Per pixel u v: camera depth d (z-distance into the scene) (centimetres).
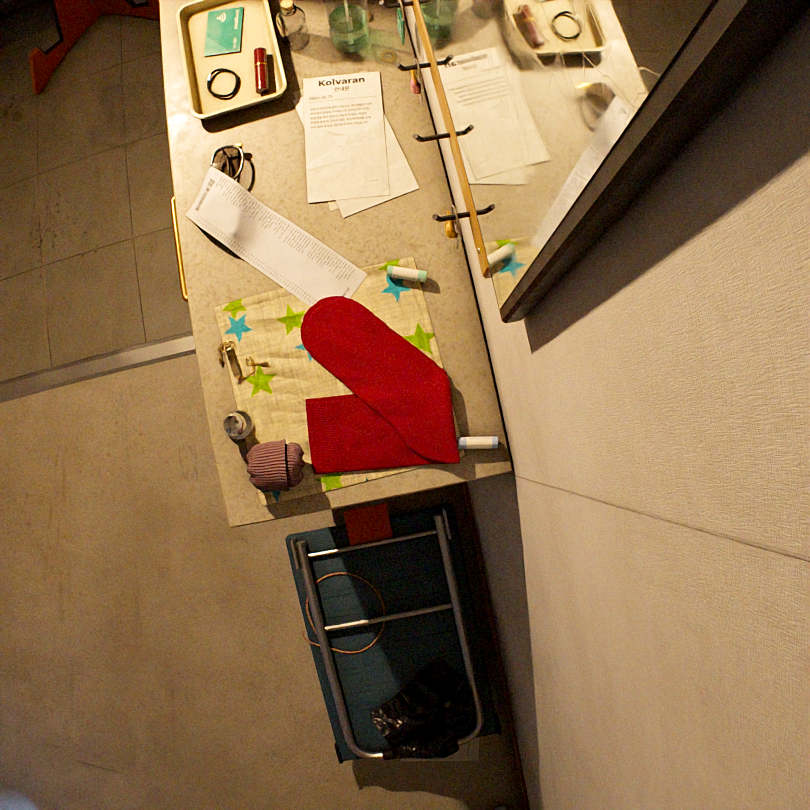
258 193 87.7
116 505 174.7
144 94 181.5
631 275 32.7
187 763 170.5
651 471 35.7
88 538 174.2
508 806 170.0
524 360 65.4
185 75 86.3
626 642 46.1
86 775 169.9
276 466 81.1
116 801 169.5
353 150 87.8
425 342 86.5
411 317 86.7
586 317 42.2
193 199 87.7
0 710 170.8
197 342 86.6
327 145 87.8
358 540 160.1
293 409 86.1
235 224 85.5
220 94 87.7
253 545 174.3
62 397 176.3
